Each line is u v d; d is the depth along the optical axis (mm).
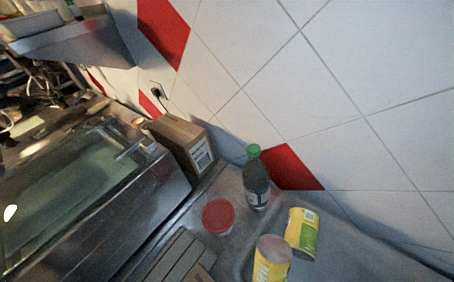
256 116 516
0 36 715
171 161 537
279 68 375
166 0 448
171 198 599
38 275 360
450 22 205
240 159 752
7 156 1078
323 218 549
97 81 1442
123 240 501
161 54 617
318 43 301
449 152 284
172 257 535
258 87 443
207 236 567
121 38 713
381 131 328
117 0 576
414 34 228
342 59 294
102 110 1302
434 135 282
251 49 387
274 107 452
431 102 260
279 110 448
